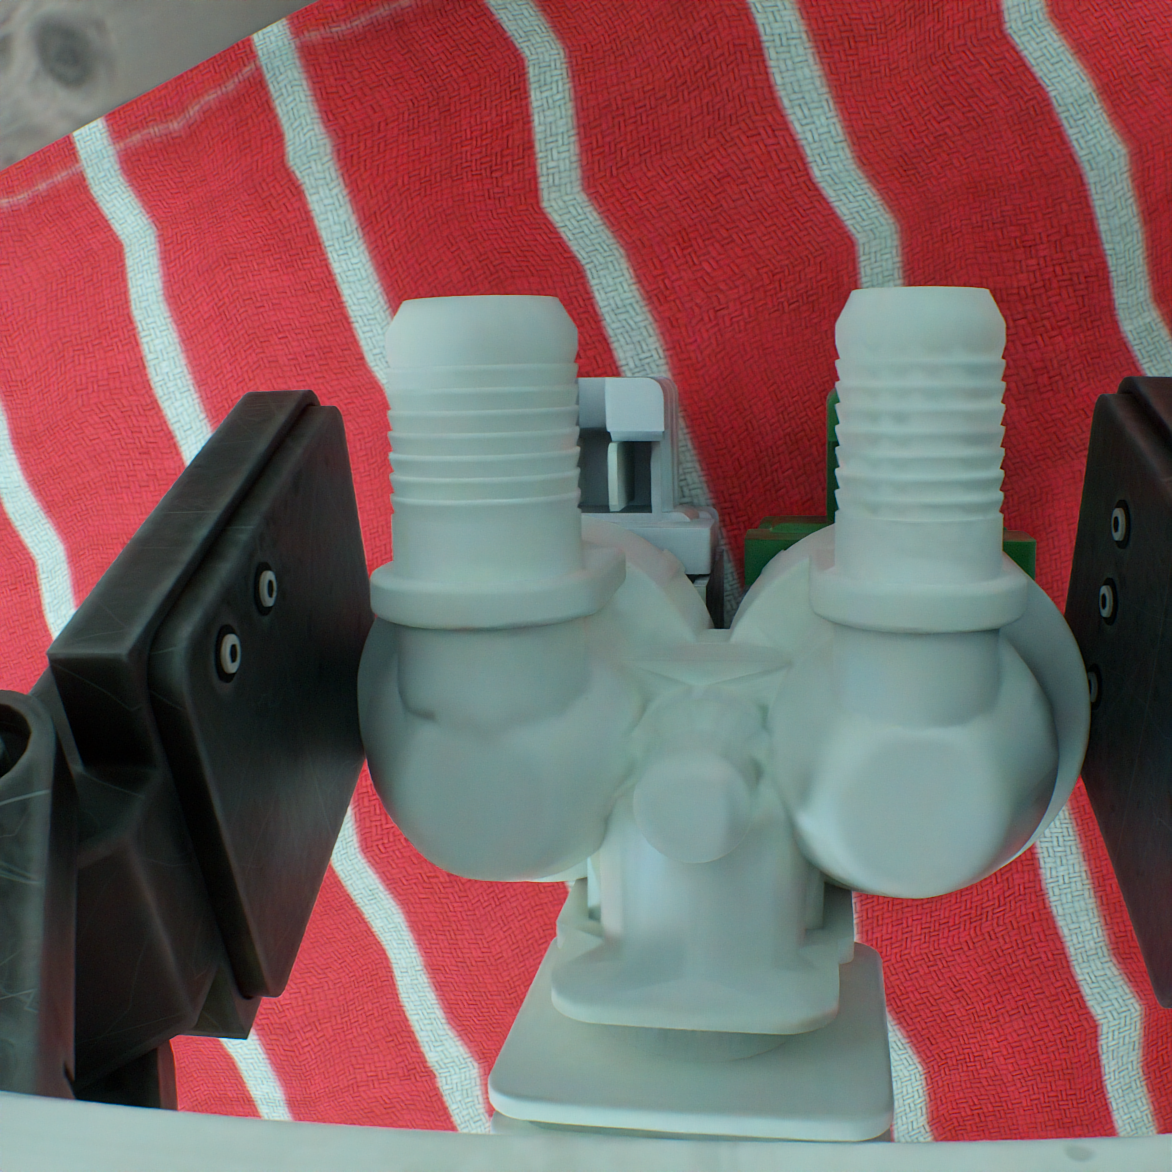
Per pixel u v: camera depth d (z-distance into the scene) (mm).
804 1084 86
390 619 86
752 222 133
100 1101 71
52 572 155
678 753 85
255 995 84
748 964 89
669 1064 89
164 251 145
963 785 81
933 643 80
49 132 147
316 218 139
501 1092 86
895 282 132
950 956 142
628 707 92
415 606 84
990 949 141
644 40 132
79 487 152
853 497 82
